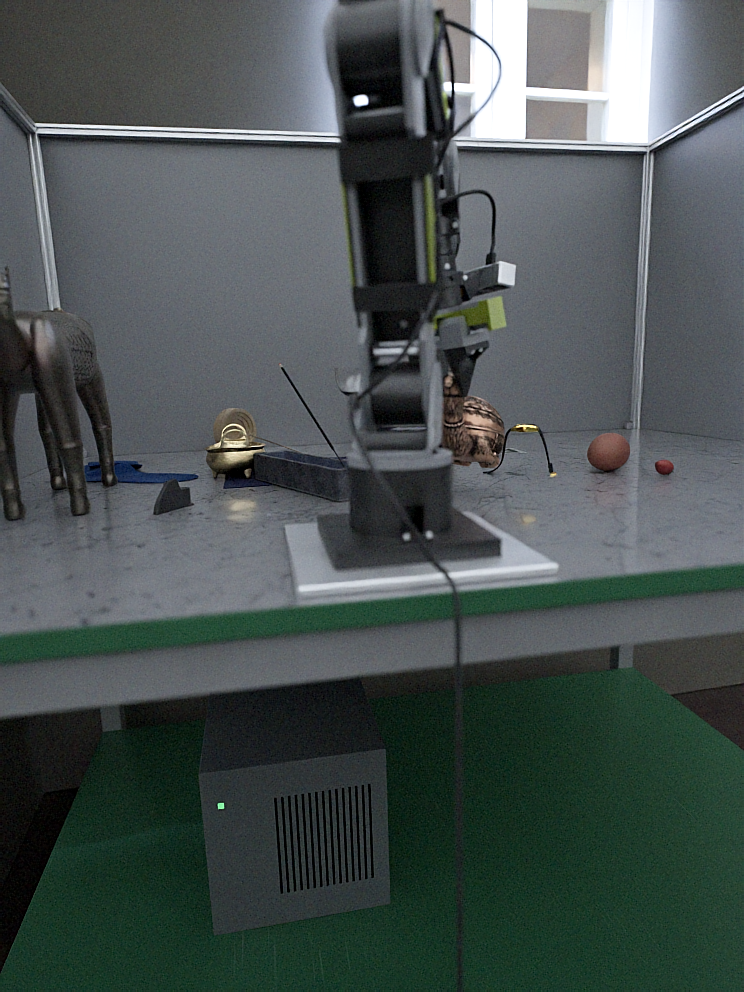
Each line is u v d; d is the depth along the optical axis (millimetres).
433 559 468
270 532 667
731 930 917
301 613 452
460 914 487
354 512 551
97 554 604
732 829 1115
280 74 1454
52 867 1081
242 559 571
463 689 1639
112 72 1382
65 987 865
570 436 1506
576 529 636
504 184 1481
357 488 541
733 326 1305
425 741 1413
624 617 513
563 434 1557
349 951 904
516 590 479
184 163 1351
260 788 904
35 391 742
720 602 527
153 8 1376
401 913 965
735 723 1870
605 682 1650
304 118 1482
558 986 843
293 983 859
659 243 1519
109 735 1481
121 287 1375
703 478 895
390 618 465
